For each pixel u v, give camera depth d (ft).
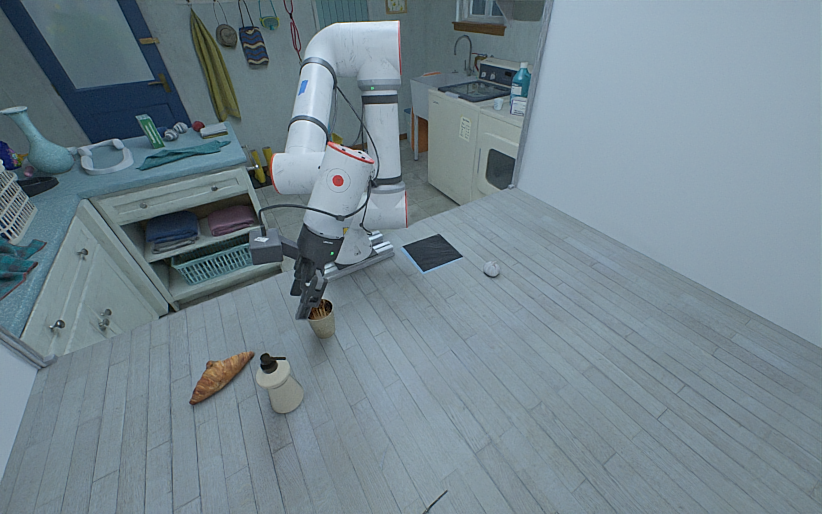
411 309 3.090
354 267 3.504
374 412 2.345
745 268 2.878
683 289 3.186
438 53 12.079
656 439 2.153
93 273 4.633
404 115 13.831
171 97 9.655
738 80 2.502
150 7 8.439
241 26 9.565
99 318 4.371
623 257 3.581
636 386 2.438
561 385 2.461
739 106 2.548
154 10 8.504
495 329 2.881
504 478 2.007
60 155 5.307
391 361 2.663
